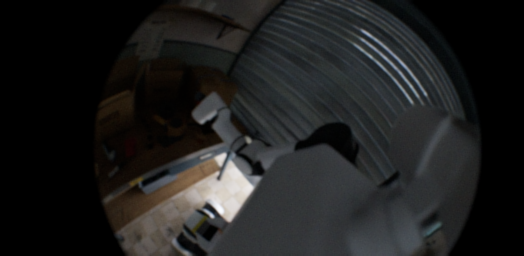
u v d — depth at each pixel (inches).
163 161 12.47
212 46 22.34
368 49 16.71
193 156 18.36
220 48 25.12
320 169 3.89
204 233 13.78
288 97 30.21
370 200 2.13
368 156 25.42
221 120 13.87
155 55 9.15
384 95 19.45
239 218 2.58
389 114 20.10
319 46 21.78
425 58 8.17
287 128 33.56
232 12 14.95
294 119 31.84
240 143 14.99
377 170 25.09
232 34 23.04
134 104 7.93
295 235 1.98
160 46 8.44
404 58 12.59
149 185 16.22
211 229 14.46
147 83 9.58
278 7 19.05
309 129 30.46
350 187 3.87
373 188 5.30
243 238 2.02
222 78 24.70
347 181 4.08
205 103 12.91
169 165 13.57
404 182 21.61
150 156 10.73
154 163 10.93
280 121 33.83
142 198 14.01
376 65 17.56
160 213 20.20
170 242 16.31
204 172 36.63
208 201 32.50
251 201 3.12
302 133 31.69
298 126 31.80
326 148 5.32
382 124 21.66
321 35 20.45
